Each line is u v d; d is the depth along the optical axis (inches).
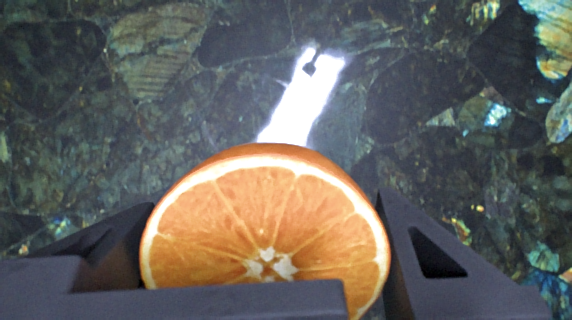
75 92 17.25
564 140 18.37
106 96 17.32
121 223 4.56
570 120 18.37
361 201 4.11
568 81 18.34
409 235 4.75
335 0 17.75
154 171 17.47
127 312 2.99
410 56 17.96
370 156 17.94
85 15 17.22
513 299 3.87
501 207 18.28
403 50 17.94
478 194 18.22
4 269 3.33
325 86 17.79
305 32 17.70
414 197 18.07
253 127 17.66
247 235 4.33
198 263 4.49
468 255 4.26
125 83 17.35
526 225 18.35
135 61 17.35
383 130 17.95
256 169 3.97
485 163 18.21
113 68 17.31
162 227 4.28
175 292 3.08
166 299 3.04
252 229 4.30
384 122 17.95
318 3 17.71
